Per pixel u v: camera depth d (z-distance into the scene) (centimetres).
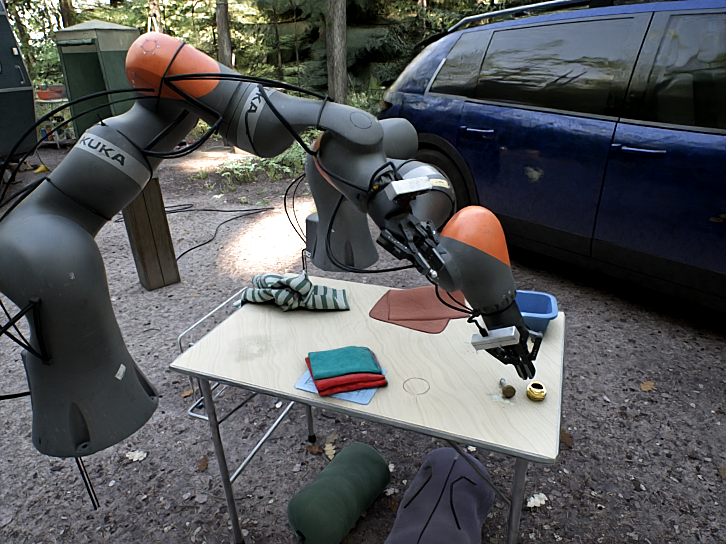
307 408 182.3
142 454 186.0
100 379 92.5
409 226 89.7
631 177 232.7
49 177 87.9
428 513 135.4
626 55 233.6
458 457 152.3
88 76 816.7
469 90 303.2
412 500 138.0
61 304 81.8
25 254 78.6
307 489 149.8
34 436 94.6
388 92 366.4
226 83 90.9
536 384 103.2
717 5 208.3
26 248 78.9
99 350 91.1
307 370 114.4
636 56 230.2
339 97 814.9
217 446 131.4
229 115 91.7
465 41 310.5
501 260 91.8
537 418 97.1
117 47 761.9
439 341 123.8
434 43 335.3
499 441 91.9
